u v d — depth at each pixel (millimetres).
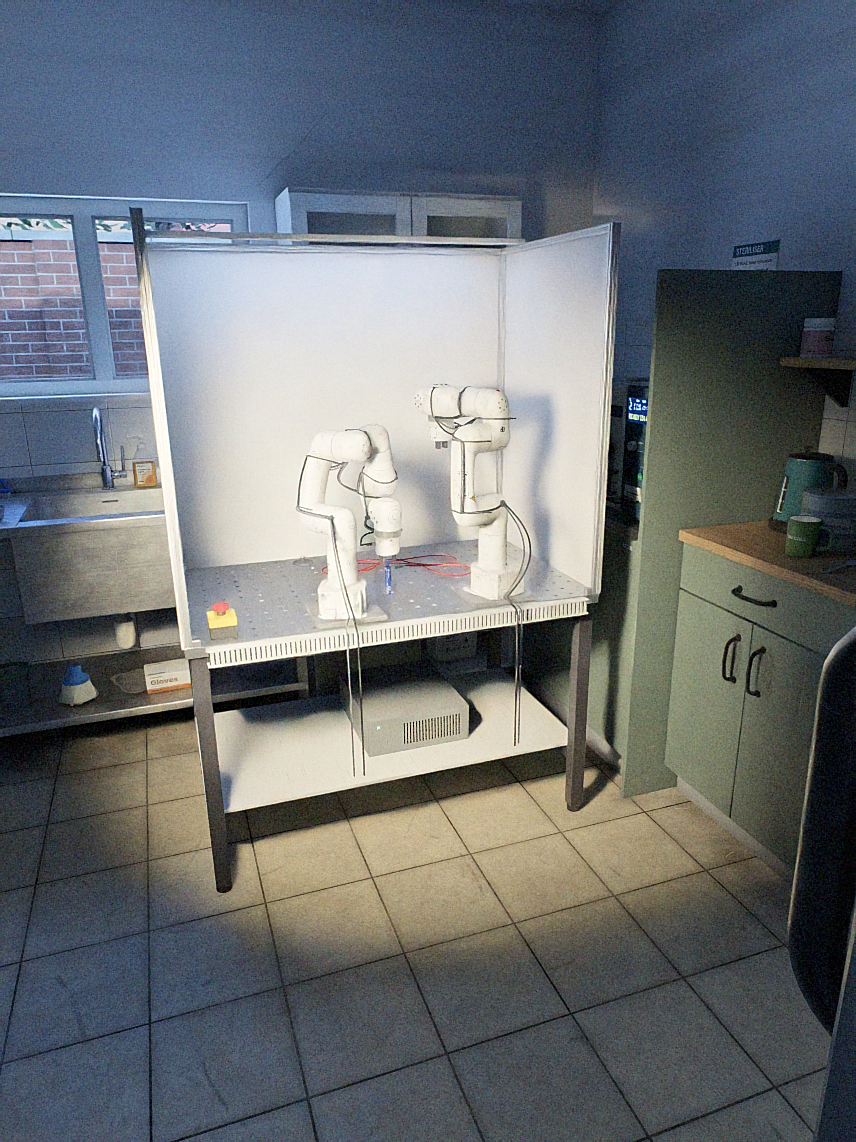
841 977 253
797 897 255
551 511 2493
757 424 2311
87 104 2732
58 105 2706
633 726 2484
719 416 2258
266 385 2475
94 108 2742
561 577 2421
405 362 2600
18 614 3133
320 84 2954
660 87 2927
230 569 2554
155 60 2761
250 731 2549
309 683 3168
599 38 3245
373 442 2068
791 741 2005
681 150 2857
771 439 2343
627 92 3118
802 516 2054
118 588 2632
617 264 2002
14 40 2616
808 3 2272
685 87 2800
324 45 2921
